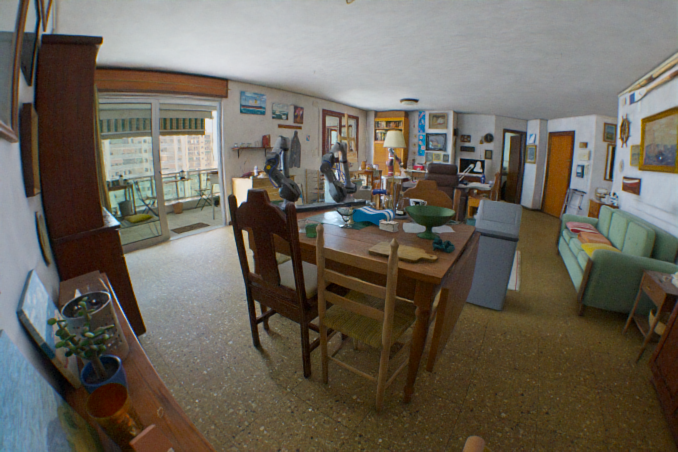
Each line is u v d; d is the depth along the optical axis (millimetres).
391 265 904
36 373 223
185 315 1788
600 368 1153
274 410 1101
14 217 388
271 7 1765
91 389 337
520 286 2318
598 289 1572
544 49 2046
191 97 3334
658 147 1601
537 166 5917
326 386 1278
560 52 1996
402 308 1250
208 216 4976
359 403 1172
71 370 386
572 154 4771
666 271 1204
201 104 5332
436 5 1694
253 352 1496
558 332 1578
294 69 3532
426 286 963
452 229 1466
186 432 378
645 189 1909
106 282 890
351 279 1013
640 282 1295
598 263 1557
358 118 7017
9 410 120
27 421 139
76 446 206
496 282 1898
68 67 785
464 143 6815
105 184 2447
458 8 1685
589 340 1425
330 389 1258
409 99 5387
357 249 1151
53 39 654
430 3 1676
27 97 556
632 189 2212
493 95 4312
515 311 1910
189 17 1684
